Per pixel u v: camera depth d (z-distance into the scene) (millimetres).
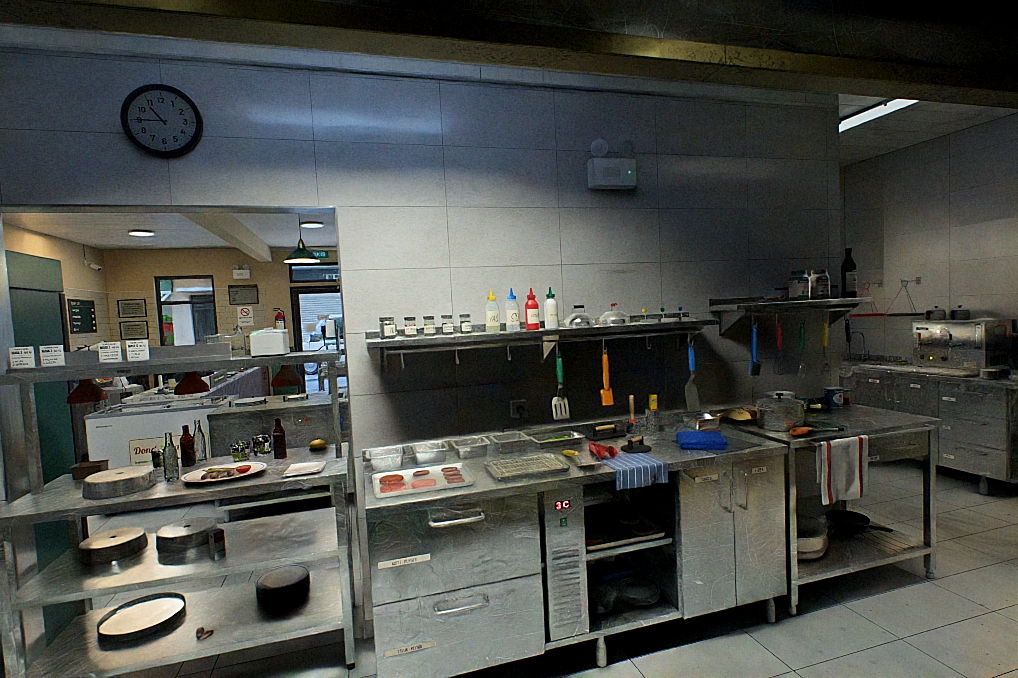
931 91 964
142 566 2252
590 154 2823
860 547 2883
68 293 7426
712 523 2377
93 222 6404
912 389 4402
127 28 631
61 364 2129
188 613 2473
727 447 2453
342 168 2473
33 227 6519
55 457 2631
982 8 1041
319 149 2441
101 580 2144
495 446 2612
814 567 2696
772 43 905
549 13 790
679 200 2988
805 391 3295
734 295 3118
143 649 2212
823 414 3042
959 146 4481
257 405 4333
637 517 2569
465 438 2632
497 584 2099
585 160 2816
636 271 2929
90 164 2193
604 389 2646
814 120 3231
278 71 2380
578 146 2802
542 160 2749
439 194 2605
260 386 8514
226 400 4855
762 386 3201
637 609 2405
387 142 2525
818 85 910
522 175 2721
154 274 8764
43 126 2143
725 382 3125
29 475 2210
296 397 4480
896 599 2688
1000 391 3798
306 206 2427
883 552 2814
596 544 2348
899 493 4093
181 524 2527
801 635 2442
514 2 774
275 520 2699
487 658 2100
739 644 2401
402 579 1992
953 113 4027
